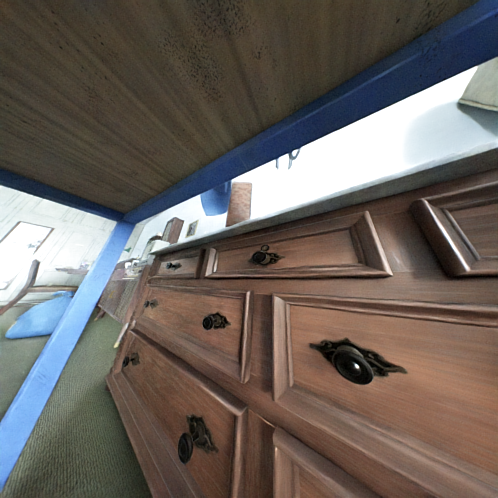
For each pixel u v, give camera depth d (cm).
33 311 97.8
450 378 12.9
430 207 16.9
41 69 11.5
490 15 7.6
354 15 8.8
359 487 13.3
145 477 26.5
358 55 10.3
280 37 9.7
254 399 22.0
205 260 45.6
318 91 12.3
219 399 23.2
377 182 19.4
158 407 33.1
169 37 9.8
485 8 7.8
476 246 14.9
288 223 31.2
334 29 9.3
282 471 16.2
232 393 24.3
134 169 21.5
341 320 19.2
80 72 11.6
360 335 17.5
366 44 9.9
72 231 265.1
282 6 8.6
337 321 19.4
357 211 23.5
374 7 8.6
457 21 8.4
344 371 15.1
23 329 91.0
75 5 8.8
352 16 8.9
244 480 18.8
